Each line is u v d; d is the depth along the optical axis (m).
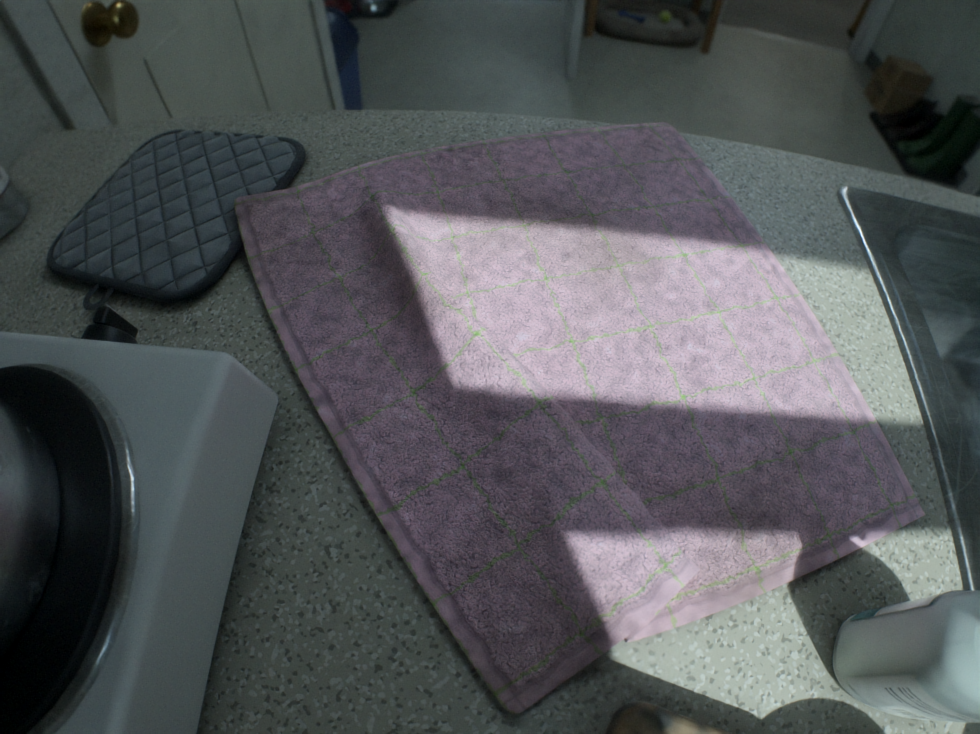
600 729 0.205
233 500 0.228
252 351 0.307
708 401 0.287
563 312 0.318
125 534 0.171
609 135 0.418
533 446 0.257
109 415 0.197
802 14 2.870
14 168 0.430
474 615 0.228
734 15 2.723
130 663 0.151
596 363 0.299
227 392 0.219
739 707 0.206
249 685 0.211
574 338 0.308
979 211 0.404
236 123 0.442
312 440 0.278
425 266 0.303
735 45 2.466
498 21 2.489
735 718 0.204
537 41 2.357
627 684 0.215
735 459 0.268
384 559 0.246
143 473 0.188
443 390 0.286
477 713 0.209
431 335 0.297
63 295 0.334
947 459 0.265
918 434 0.279
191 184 0.378
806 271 0.348
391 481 0.262
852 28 2.711
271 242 0.348
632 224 0.360
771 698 0.208
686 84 2.175
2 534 0.133
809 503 0.254
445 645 0.225
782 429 0.277
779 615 0.228
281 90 1.111
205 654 0.200
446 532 0.249
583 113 1.996
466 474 0.263
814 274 0.347
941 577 0.232
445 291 0.293
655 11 2.478
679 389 0.291
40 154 0.440
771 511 0.252
